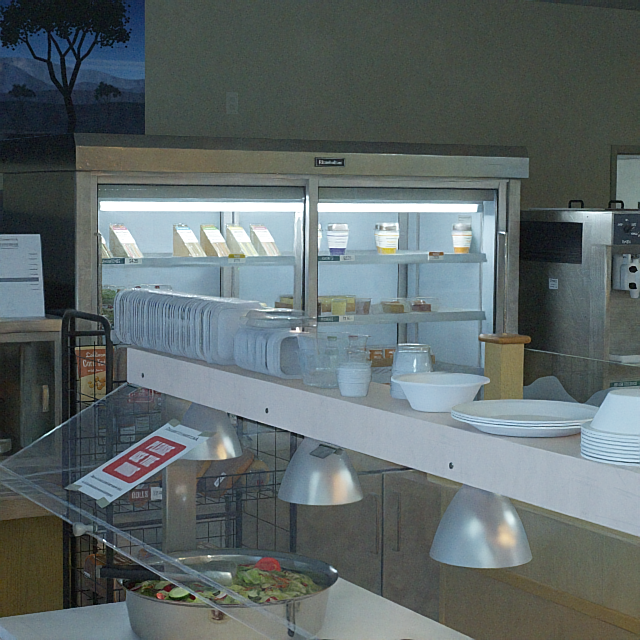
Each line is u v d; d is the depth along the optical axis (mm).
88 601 5086
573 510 1964
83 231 4977
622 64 9100
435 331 6303
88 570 4769
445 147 5634
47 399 4919
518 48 8713
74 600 5094
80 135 4929
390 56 8292
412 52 8361
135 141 5018
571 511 1968
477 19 8557
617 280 5670
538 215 5928
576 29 8909
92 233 5050
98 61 7464
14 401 5621
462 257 5862
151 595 3202
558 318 5837
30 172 5373
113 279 5878
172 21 7643
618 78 9093
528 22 8734
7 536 4912
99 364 4772
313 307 5446
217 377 2930
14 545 4926
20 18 7253
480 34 8575
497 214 5822
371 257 5658
